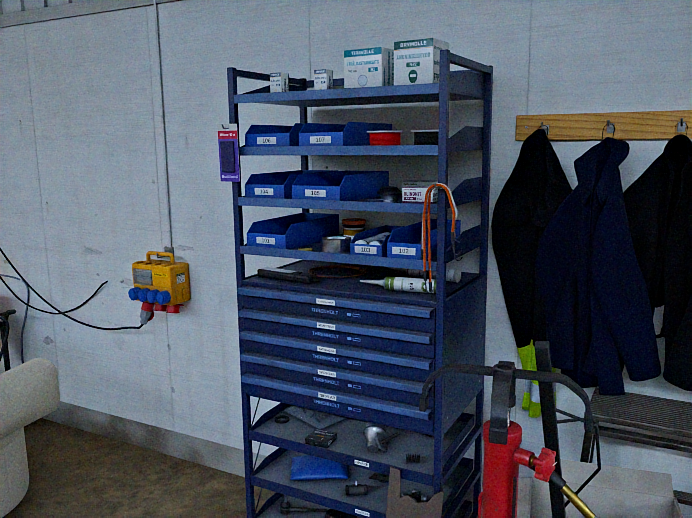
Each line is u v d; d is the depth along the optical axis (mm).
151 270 3288
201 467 3533
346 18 2699
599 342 2218
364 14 2658
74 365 3942
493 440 1300
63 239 3795
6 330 3606
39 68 3648
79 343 3885
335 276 2516
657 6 2155
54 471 3509
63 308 3902
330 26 2740
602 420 2125
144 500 3212
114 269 3630
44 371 3074
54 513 3108
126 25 3285
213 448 3498
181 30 3123
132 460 3621
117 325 3696
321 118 2835
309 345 2315
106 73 3407
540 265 2328
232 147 2332
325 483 2565
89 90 3488
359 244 2228
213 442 3491
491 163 2510
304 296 2291
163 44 3190
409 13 2566
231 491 3285
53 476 3456
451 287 2302
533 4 2339
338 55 2745
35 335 4079
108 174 3526
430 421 2170
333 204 2214
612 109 2273
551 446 1462
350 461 2361
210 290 3313
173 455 3659
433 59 2075
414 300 2130
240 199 2401
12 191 3948
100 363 3823
